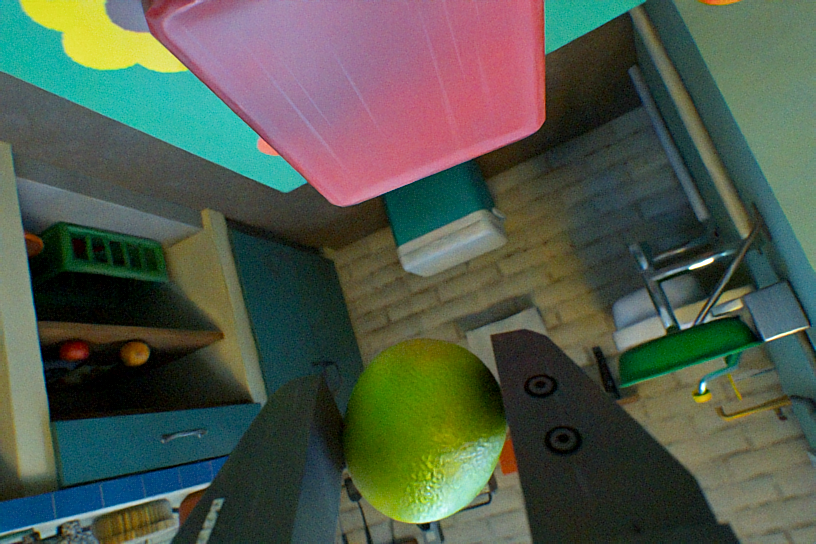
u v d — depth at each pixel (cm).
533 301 241.9
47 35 26.9
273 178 44.6
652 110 199.7
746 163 114.7
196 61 20.9
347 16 21.2
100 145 159.6
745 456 205.8
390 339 265.6
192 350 199.0
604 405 14.4
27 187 155.3
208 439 164.2
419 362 16.6
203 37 20.2
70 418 135.3
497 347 17.0
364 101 26.3
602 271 232.7
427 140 31.3
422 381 16.3
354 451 17.1
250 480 15.5
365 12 21.3
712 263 132.8
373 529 257.0
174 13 18.7
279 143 27.2
